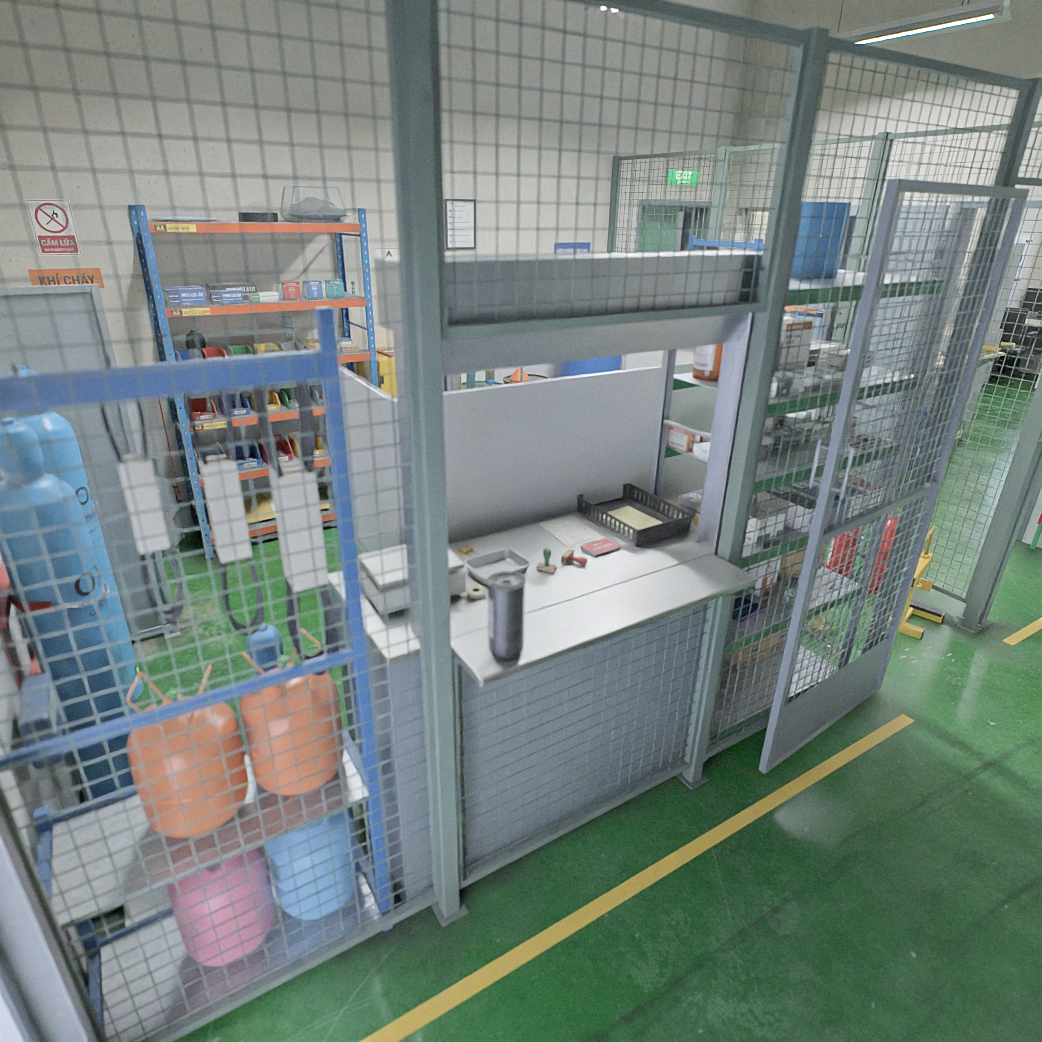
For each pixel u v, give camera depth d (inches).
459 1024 71.33
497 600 62.77
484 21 172.79
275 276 168.76
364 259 159.05
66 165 140.10
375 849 74.45
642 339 70.87
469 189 186.63
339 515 57.63
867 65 188.26
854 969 77.11
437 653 65.86
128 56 38.48
